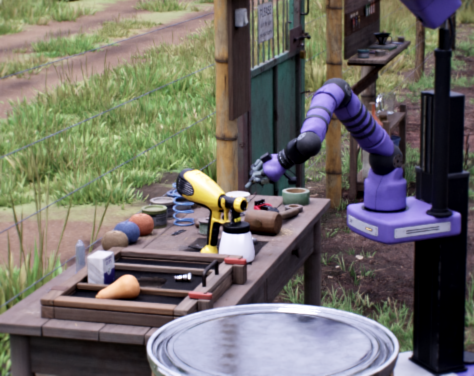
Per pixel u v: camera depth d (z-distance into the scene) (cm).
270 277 411.2
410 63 1459.6
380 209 431.1
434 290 446.3
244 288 370.0
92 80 1308.1
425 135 442.0
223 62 547.2
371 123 418.8
